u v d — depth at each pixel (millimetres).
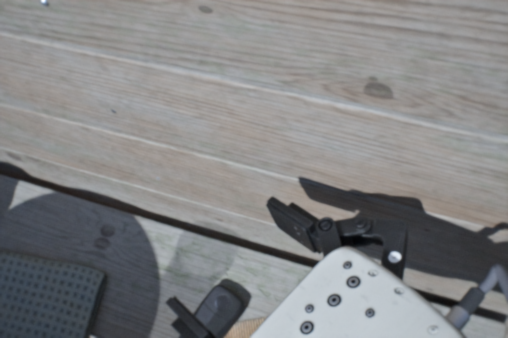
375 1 246
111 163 553
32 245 641
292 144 387
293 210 370
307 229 361
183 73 354
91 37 355
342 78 303
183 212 615
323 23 270
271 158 418
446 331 286
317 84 316
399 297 304
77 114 472
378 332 293
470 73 265
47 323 584
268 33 291
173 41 328
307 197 461
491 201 362
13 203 669
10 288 607
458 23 240
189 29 312
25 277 609
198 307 567
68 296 593
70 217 650
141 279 604
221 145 428
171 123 424
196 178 509
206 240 613
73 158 580
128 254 619
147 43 339
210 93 364
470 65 260
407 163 357
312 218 372
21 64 423
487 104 281
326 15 264
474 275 487
